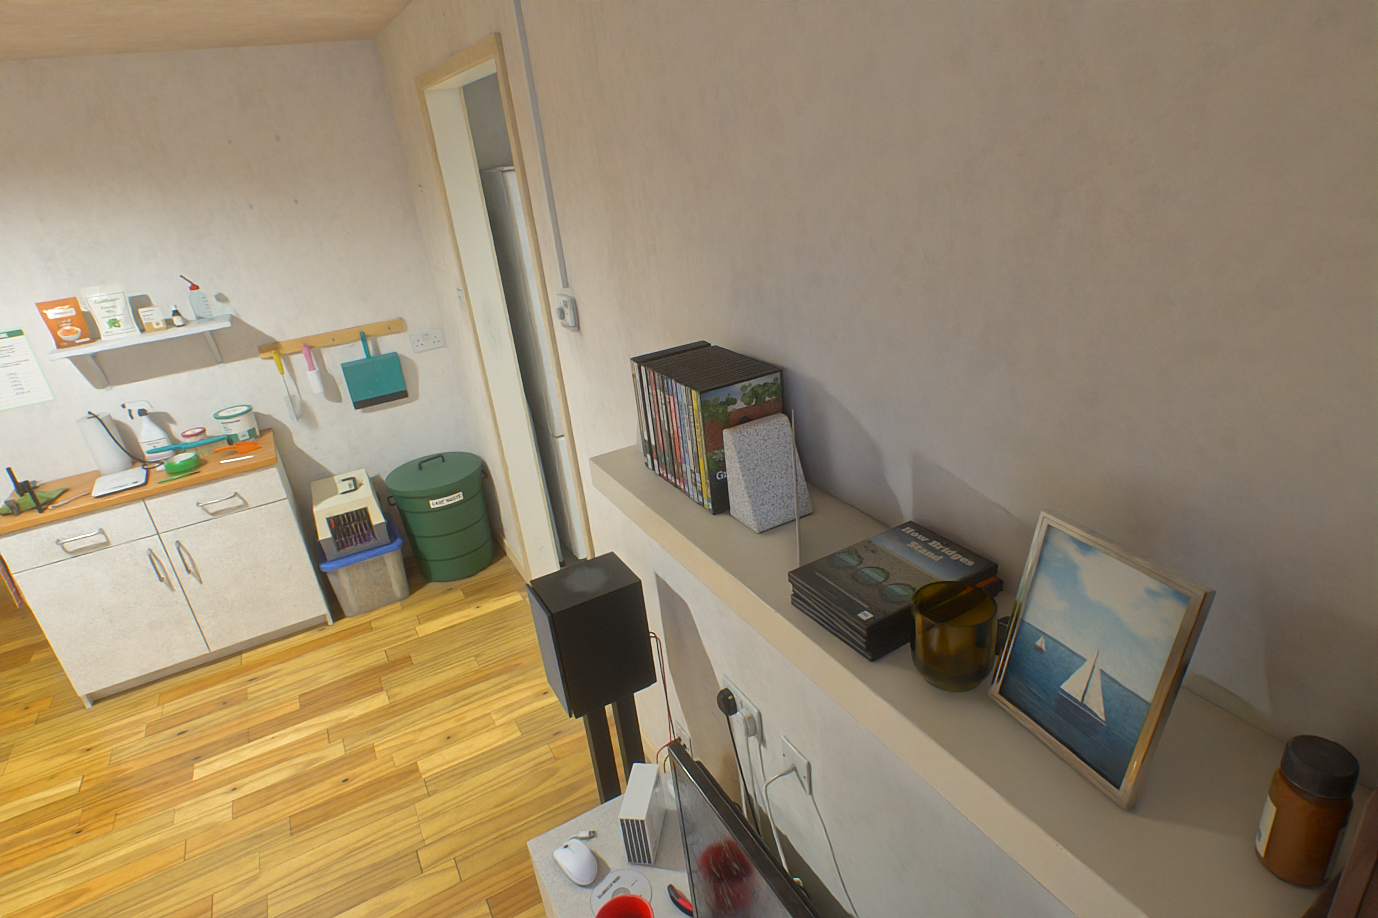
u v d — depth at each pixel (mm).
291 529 3188
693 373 1123
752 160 1082
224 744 2772
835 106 905
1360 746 598
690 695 1986
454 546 3568
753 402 1092
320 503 3307
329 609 3476
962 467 891
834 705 1323
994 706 718
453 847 2259
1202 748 650
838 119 907
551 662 1823
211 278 3149
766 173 1062
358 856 2265
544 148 1788
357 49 3144
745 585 946
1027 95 687
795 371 1137
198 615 3119
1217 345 606
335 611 3513
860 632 790
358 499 3311
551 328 2121
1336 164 508
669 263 1397
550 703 2788
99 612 2945
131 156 2907
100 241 2942
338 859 2263
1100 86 628
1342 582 576
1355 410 538
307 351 3356
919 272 863
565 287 1915
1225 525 641
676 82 1200
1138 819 595
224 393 3300
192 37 2654
